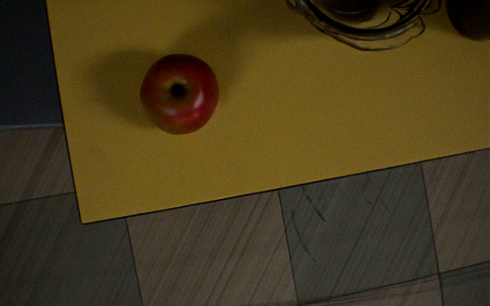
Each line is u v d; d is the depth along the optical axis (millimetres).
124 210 532
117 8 536
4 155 1246
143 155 535
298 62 550
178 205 536
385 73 557
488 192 1340
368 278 1309
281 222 1295
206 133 540
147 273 1266
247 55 546
